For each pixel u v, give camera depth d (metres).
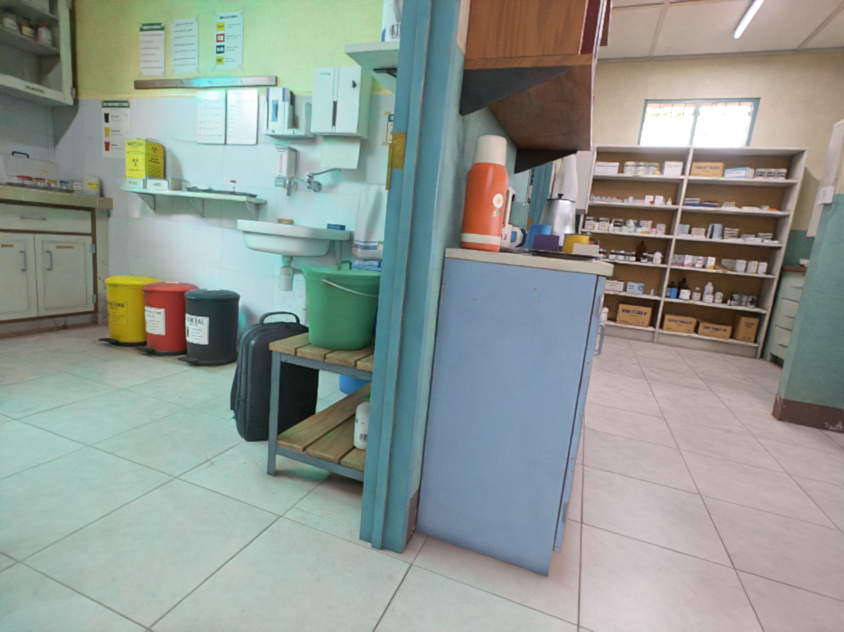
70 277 2.862
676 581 1.149
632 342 4.419
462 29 0.995
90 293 2.992
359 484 1.442
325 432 1.508
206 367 2.424
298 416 1.715
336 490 1.396
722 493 1.623
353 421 1.616
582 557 1.202
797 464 1.940
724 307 4.243
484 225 1.080
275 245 2.116
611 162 4.672
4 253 2.526
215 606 0.938
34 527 1.116
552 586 1.087
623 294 4.541
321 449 1.387
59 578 0.973
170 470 1.417
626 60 4.499
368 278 1.316
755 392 3.032
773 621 1.052
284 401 1.655
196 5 2.566
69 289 2.868
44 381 2.023
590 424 2.155
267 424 1.649
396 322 1.050
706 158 4.373
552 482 1.082
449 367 1.140
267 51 2.437
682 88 4.379
